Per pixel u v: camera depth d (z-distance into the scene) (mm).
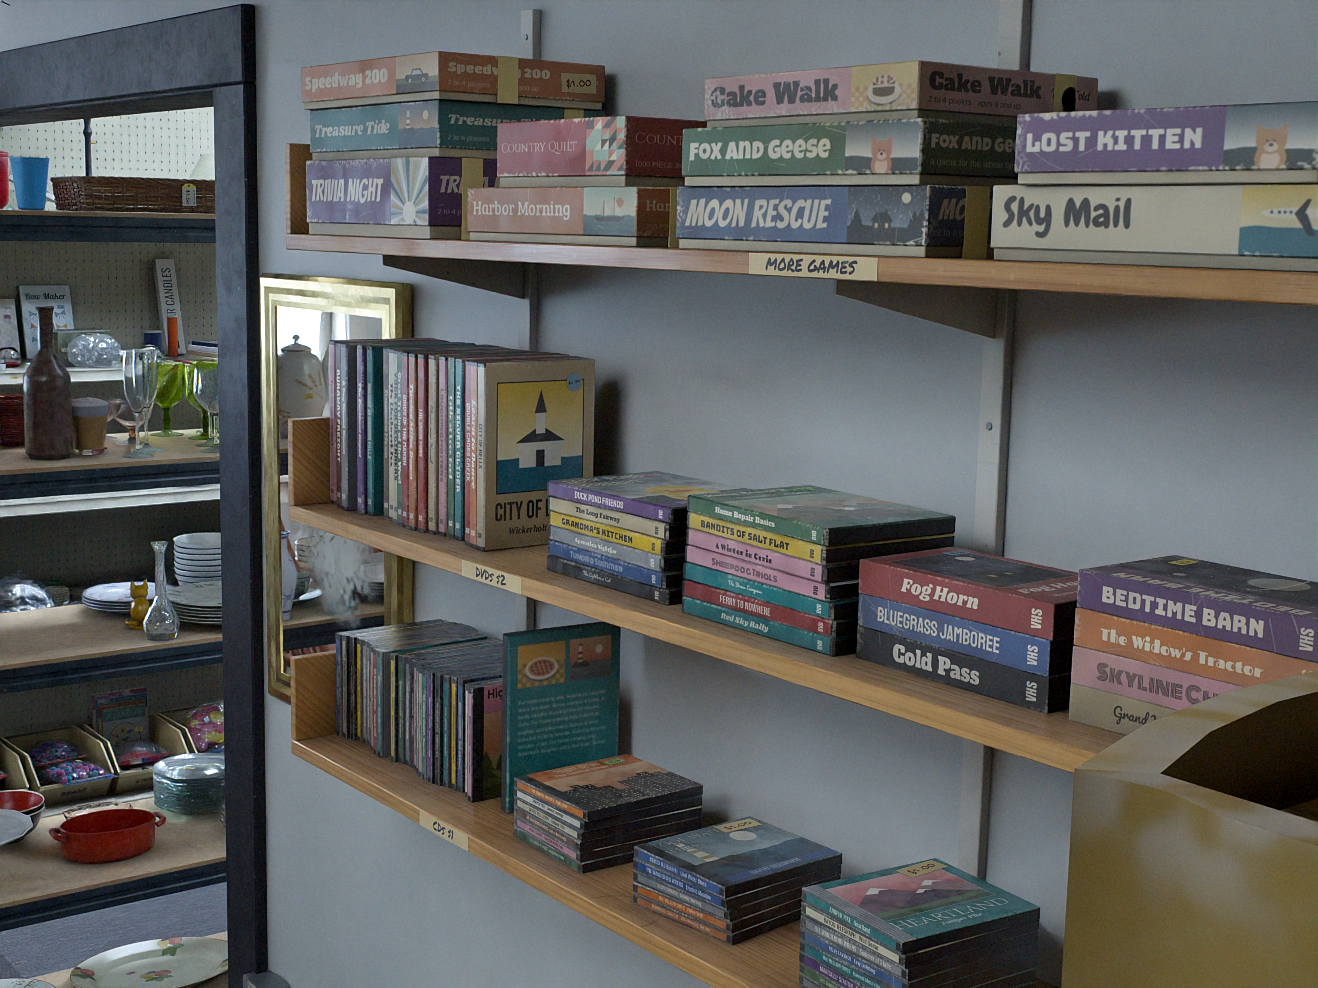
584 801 1688
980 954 1366
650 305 1829
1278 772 84
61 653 3512
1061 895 1450
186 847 3805
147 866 3689
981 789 1496
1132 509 1364
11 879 3602
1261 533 1275
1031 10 1404
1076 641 1200
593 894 1620
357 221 1850
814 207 1303
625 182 1511
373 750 2029
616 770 1786
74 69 3028
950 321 1410
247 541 2618
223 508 2678
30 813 3784
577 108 1814
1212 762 79
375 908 2425
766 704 1730
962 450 1499
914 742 1572
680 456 1808
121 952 4080
